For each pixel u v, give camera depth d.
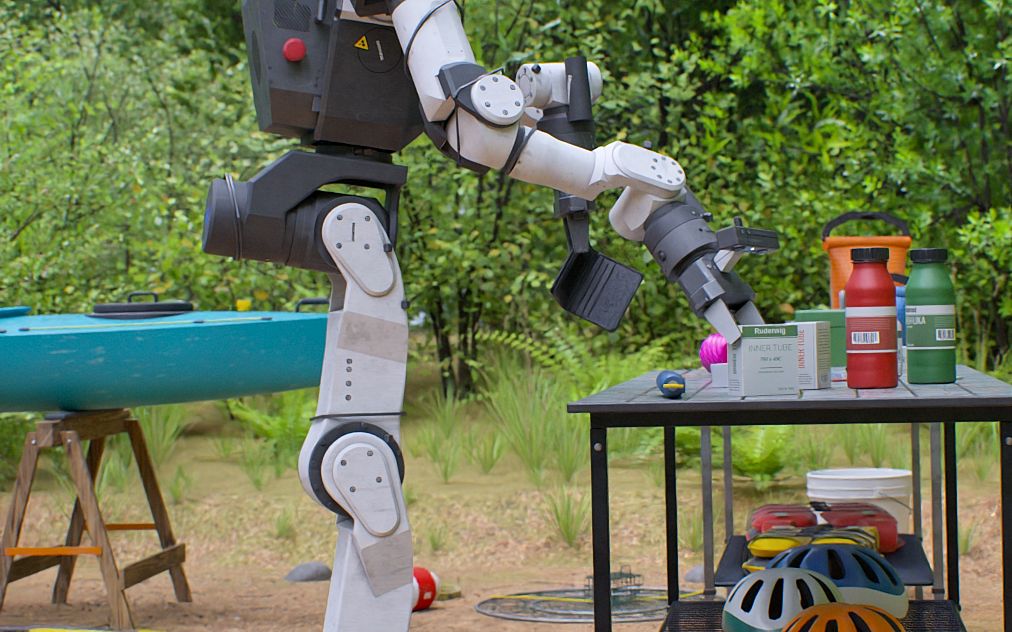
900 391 3.075
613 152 3.103
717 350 3.846
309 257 3.331
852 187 13.193
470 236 11.717
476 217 11.869
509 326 12.176
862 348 3.178
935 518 4.829
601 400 3.003
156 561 6.560
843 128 12.045
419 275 12.166
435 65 3.077
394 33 3.281
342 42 3.269
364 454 3.296
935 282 3.322
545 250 13.484
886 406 2.869
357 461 3.294
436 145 3.125
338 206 3.314
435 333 12.343
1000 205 12.291
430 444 9.868
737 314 3.119
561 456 8.421
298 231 3.317
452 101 3.073
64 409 6.409
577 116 3.372
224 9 16.224
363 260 3.309
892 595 3.965
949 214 11.078
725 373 3.361
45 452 9.924
